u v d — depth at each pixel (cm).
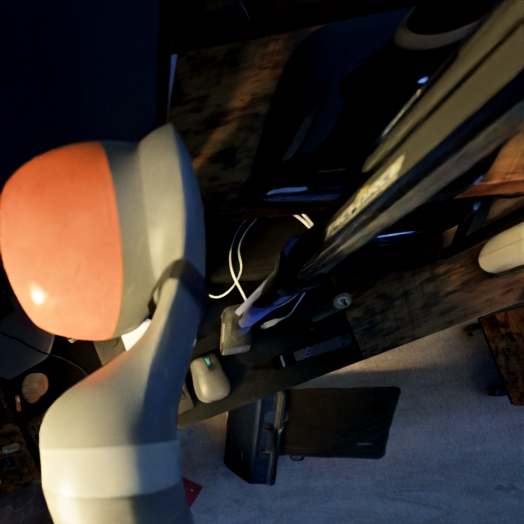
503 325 67.2
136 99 18.1
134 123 19.5
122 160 11.1
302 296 33.9
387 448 89.0
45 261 12.4
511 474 79.6
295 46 22.5
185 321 12.1
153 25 14.9
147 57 16.1
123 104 18.1
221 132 25.4
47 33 14.0
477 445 81.1
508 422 77.8
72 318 15.3
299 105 22.2
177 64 25.7
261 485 105.4
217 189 26.3
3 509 78.9
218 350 39.4
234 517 111.6
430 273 30.1
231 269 35.1
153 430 11.9
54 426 12.9
